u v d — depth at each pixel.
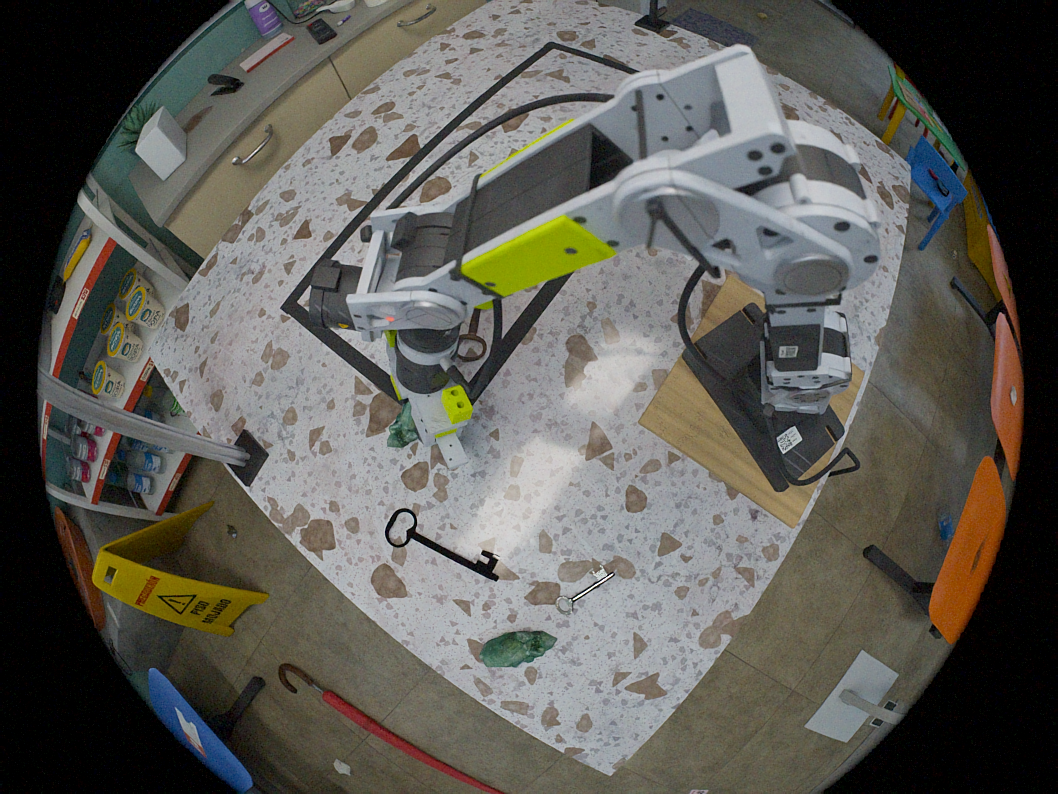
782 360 0.319
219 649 1.180
